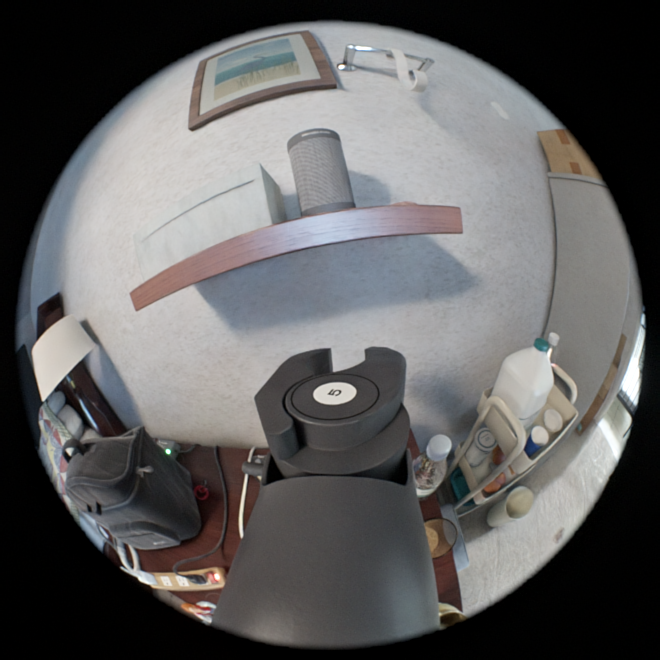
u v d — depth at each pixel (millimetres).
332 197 195
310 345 428
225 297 369
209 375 459
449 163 247
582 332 233
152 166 195
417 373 481
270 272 353
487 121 150
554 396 310
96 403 457
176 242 184
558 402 287
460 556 245
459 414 593
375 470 56
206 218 177
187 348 419
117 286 318
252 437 586
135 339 397
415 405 541
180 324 388
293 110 194
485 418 408
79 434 280
